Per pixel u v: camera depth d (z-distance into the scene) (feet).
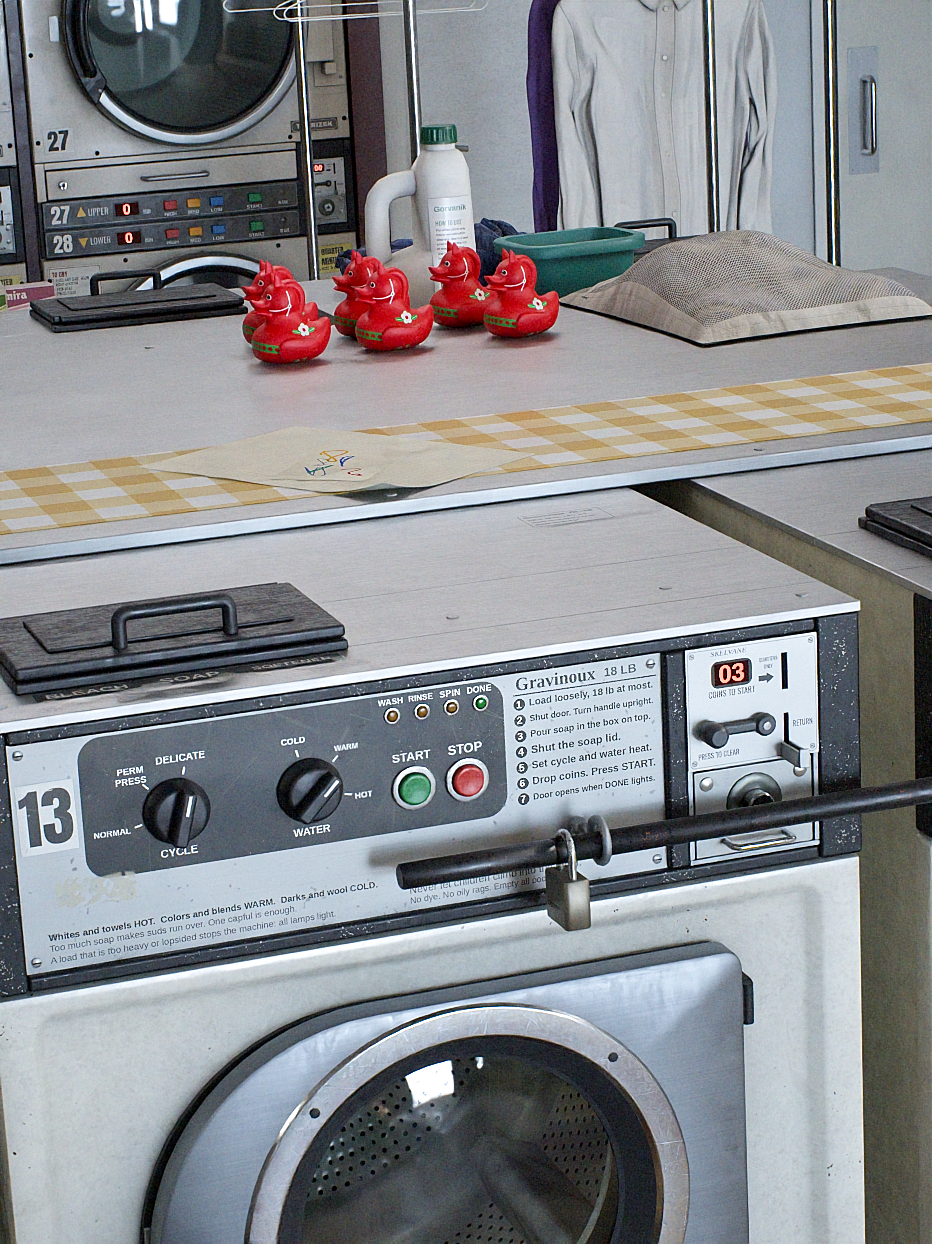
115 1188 6.992
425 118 25.692
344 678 6.820
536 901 7.124
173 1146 7.010
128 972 6.822
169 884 6.829
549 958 7.230
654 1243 7.370
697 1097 7.323
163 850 6.805
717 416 9.238
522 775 7.060
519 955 7.202
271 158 24.982
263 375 10.347
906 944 7.696
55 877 6.734
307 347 10.481
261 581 7.697
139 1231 7.038
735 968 7.275
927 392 9.442
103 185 24.569
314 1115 6.971
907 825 7.599
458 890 7.073
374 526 8.237
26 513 8.392
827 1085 7.527
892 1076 7.880
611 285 11.218
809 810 7.147
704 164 19.938
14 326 11.971
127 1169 6.991
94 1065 6.904
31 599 7.634
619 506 8.324
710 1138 7.362
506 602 7.366
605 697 7.084
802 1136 7.586
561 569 7.661
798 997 7.488
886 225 27.046
